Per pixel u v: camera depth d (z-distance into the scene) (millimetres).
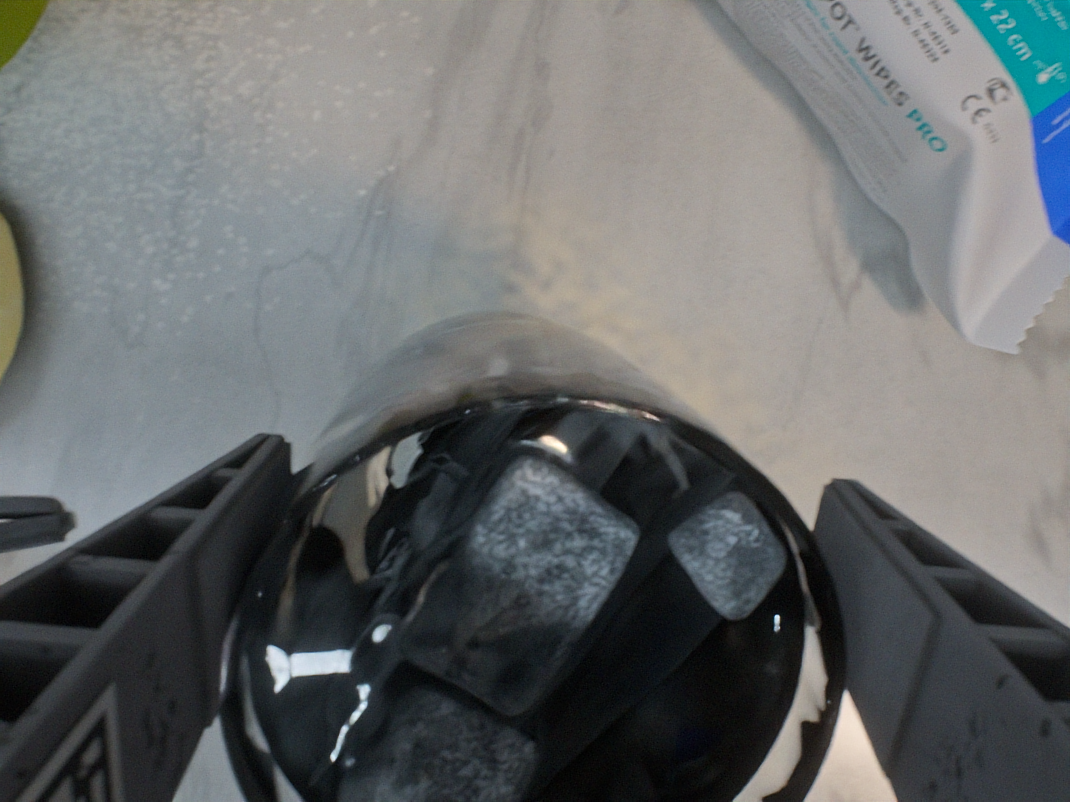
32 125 323
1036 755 71
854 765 279
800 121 291
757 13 257
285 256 309
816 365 287
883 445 283
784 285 289
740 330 290
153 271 315
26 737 59
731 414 289
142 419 313
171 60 318
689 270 293
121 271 316
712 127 294
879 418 284
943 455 281
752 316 290
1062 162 228
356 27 310
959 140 219
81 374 316
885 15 220
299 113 311
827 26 235
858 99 242
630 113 298
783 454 287
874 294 286
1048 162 227
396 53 308
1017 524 277
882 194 270
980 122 215
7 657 72
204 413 310
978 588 96
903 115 228
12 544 94
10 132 324
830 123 271
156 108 318
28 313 320
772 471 287
